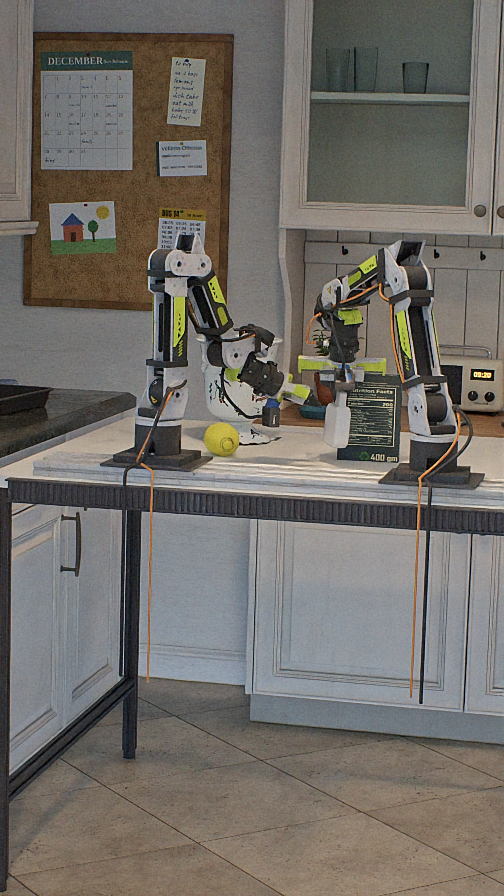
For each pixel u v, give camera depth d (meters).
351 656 5.076
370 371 4.041
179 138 5.445
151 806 4.508
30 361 5.646
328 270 5.394
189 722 5.218
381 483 3.633
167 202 5.478
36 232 5.579
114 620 5.139
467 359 5.238
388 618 5.039
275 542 5.080
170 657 5.654
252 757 4.918
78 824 4.367
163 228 5.490
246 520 5.560
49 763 4.188
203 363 4.316
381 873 4.113
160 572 5.641
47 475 3.793
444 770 4.855
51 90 5.512
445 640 5.012
